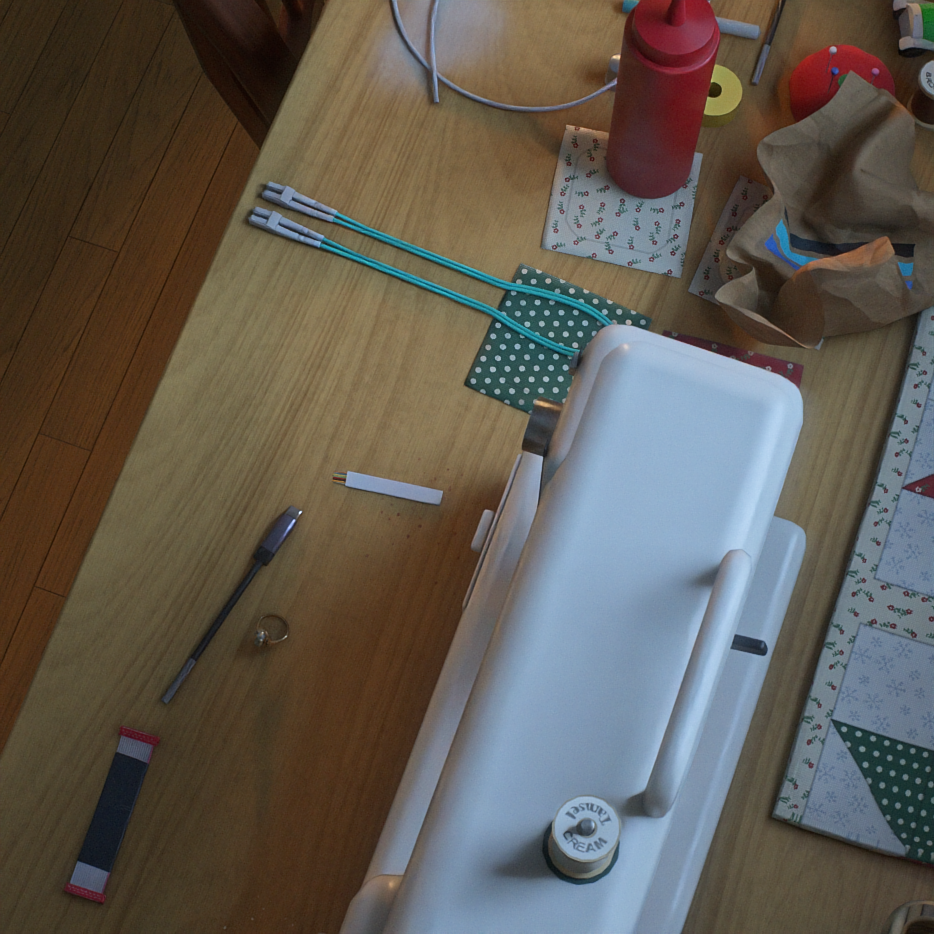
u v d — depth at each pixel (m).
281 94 1.545
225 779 1.269
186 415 1.345
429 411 1.348
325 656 1.295
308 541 1.319
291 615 1.303
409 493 1.328
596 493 1.019
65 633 1.297
